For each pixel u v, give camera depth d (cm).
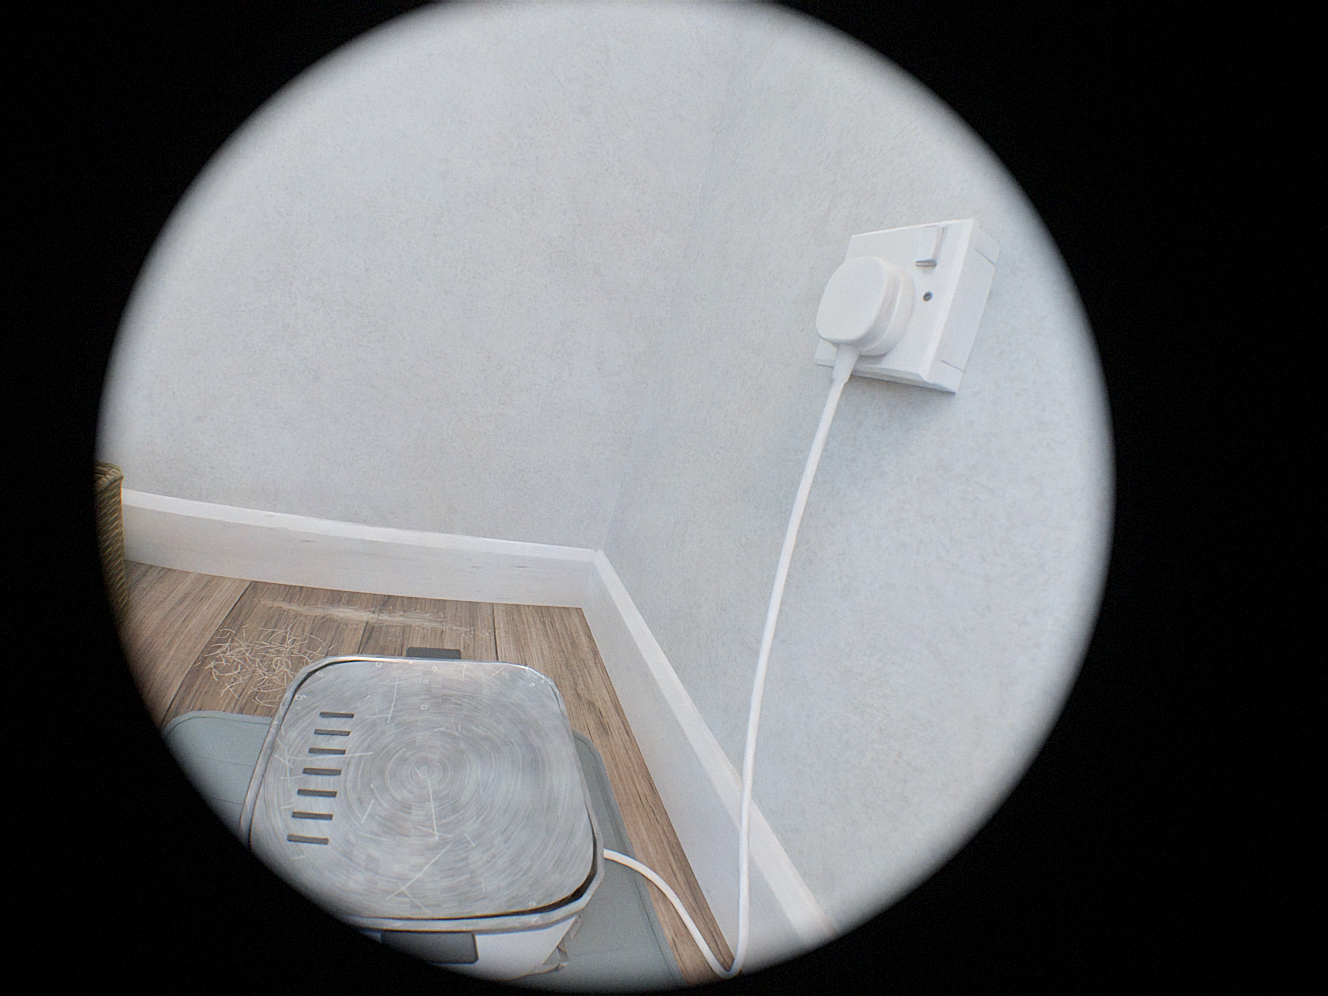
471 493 59.7
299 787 21.7
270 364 47.7
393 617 55.3
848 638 26.5
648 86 48.7
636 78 48.1
